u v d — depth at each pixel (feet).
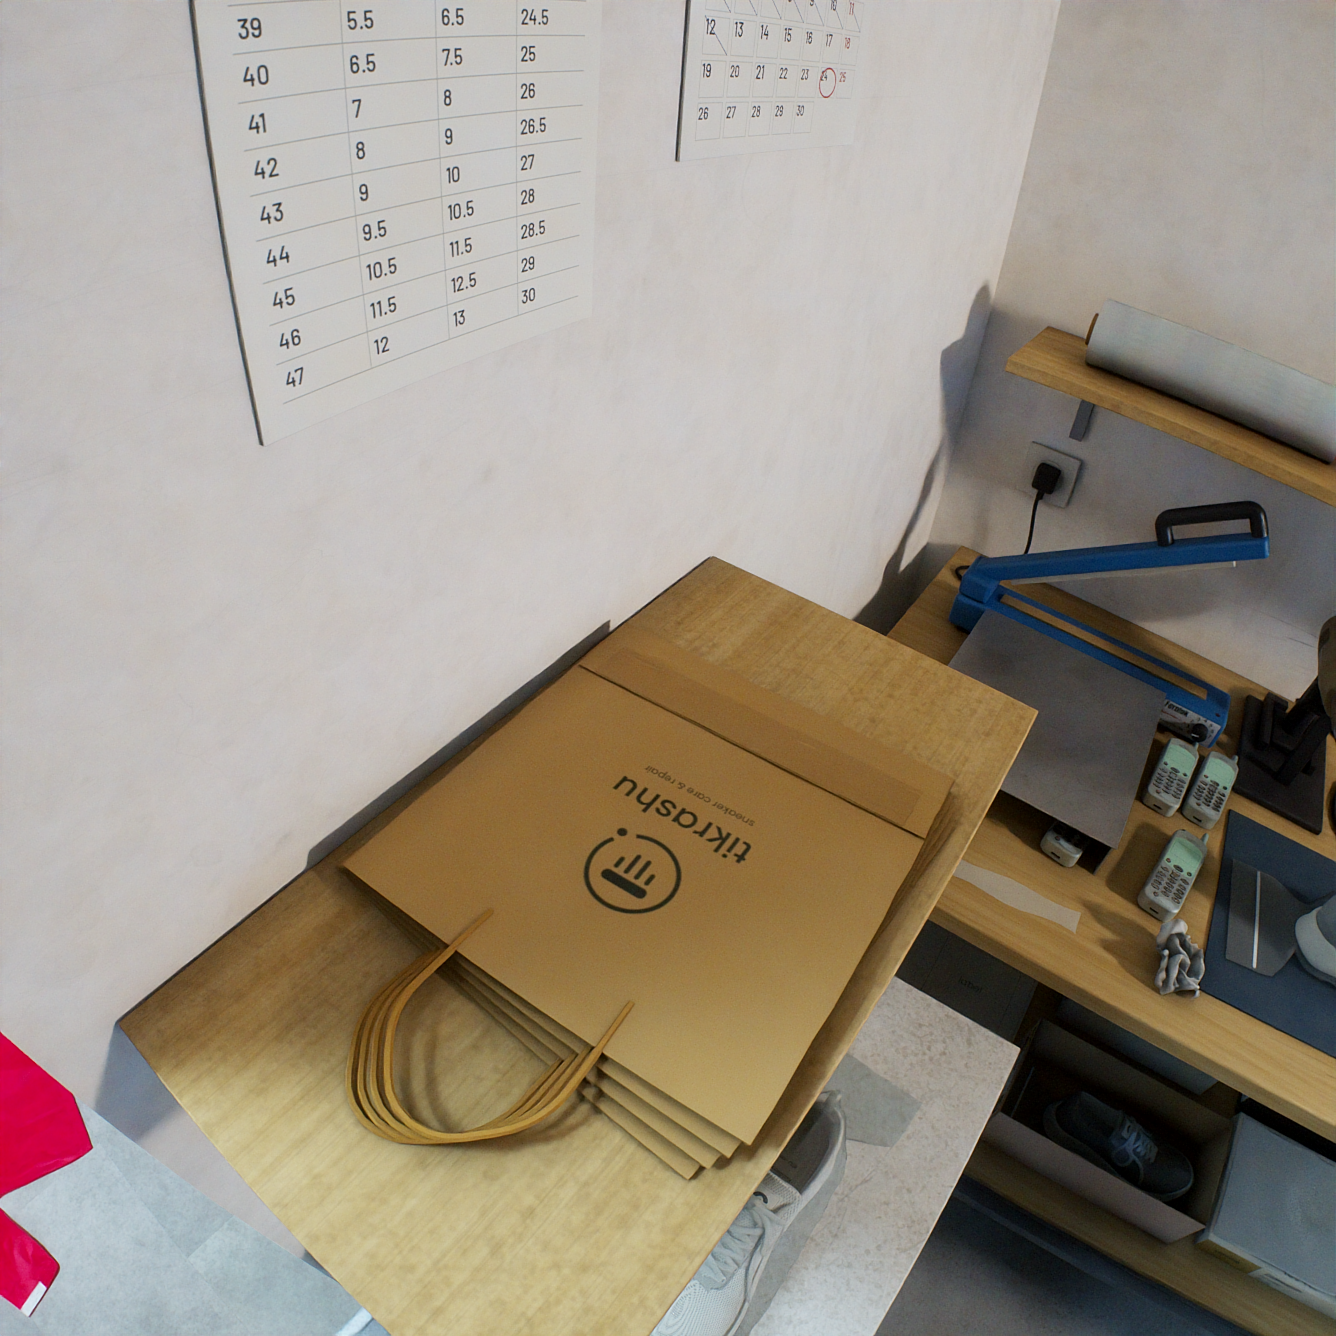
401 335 1.157
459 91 1.015
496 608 1.674
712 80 1.415
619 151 1.340
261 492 1.095
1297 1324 3.182
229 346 0.951
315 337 1.039
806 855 1.559
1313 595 3.416
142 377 0.873
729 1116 1.173
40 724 0.942
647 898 1.463
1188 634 3.937
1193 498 3.590
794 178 1.831
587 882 1.481
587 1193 1.124
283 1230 2.029
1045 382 3.108
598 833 1.565
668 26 1.268
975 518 4.395
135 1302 3.664
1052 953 2.626
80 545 0.898
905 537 4.186
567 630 1.934
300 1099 1.187
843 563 3.480
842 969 1.377
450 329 1.228
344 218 0.982
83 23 0.617
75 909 1.093
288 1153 1.119
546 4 1.043
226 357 0.955
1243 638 3.750
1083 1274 4.128
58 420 0.809
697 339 1.825
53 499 0.844
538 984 1.321
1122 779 2.971
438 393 1.286
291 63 0.810
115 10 0.634
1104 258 3.288
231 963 1.350
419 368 1.215
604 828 1.575
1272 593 3.548
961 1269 4.196
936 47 2.097
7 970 1.017
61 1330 3.449
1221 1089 4.265
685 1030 1.278
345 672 1.395
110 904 1.149
